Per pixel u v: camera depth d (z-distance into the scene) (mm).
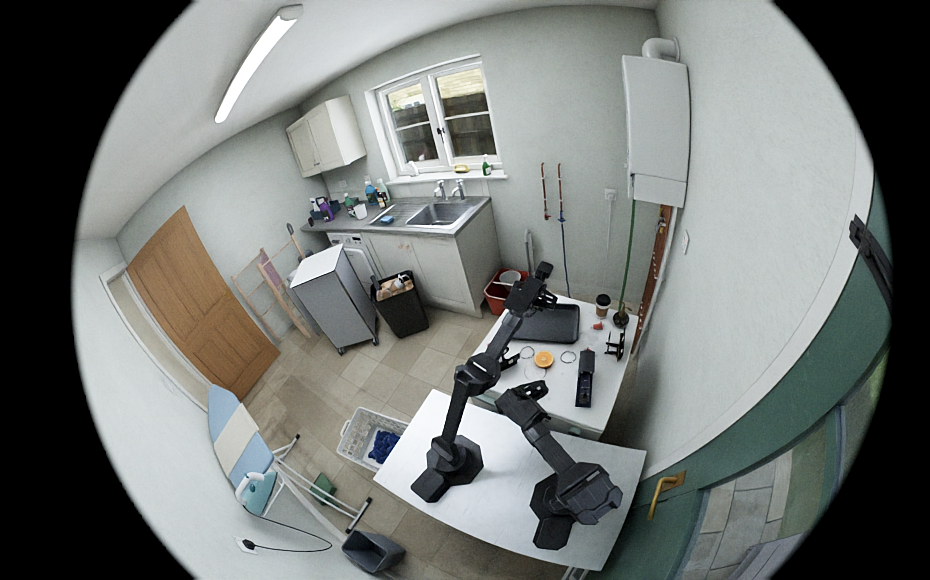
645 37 839
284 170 2373
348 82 1831
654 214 1646
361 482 1422
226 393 1056
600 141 1502
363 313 2263
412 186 2446
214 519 287
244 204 2024
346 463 1539
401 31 1122
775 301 263
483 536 614
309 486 1361
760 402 241
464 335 2336
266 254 2339
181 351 1342
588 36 1010
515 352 1100
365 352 2361
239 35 277
